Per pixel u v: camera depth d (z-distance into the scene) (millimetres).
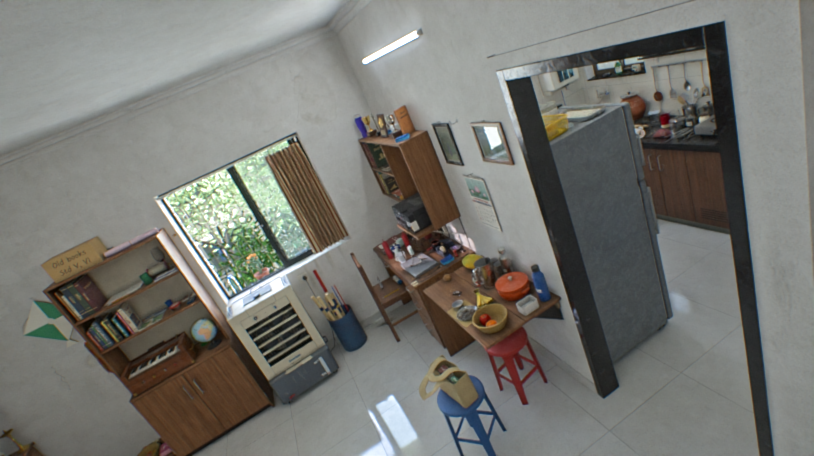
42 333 3352
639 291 2707
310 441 3282
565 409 2656
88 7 1232
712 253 3372
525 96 1948
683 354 2672
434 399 3162
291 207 3959
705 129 3294
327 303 4147
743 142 1119
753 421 2170
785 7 903
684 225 3834
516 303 2471
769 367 1404
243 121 3598
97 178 3295
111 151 3293
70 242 3317
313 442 3260
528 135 1999
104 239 3398
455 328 3457
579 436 2464
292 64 3648
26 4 1059
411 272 3418
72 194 3257
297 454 3215
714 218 3493
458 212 3233
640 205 2547
